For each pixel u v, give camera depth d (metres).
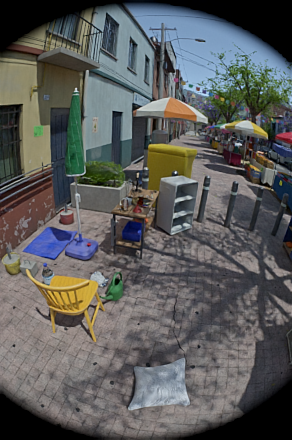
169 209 3.215
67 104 3.278
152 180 4.128
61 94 2.990
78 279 1.741
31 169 2.861
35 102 2.445
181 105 4.389
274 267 2.588
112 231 2.595
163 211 3.346
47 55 1.939
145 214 2.505
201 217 3.782
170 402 0.928
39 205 3.256
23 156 2.609
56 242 2.998
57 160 3.625
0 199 2.319
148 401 0.973
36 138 2.774
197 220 3.846
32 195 3.022
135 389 1.135
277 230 3.406
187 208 3.581
